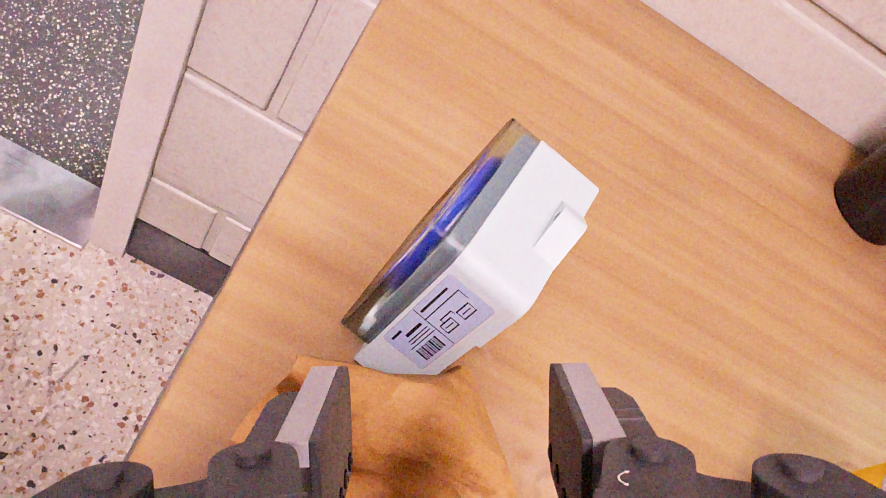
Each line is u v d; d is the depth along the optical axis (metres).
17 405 0.973
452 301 0.289
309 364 0.286
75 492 0.101
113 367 1.044
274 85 0.791
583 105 0.512
